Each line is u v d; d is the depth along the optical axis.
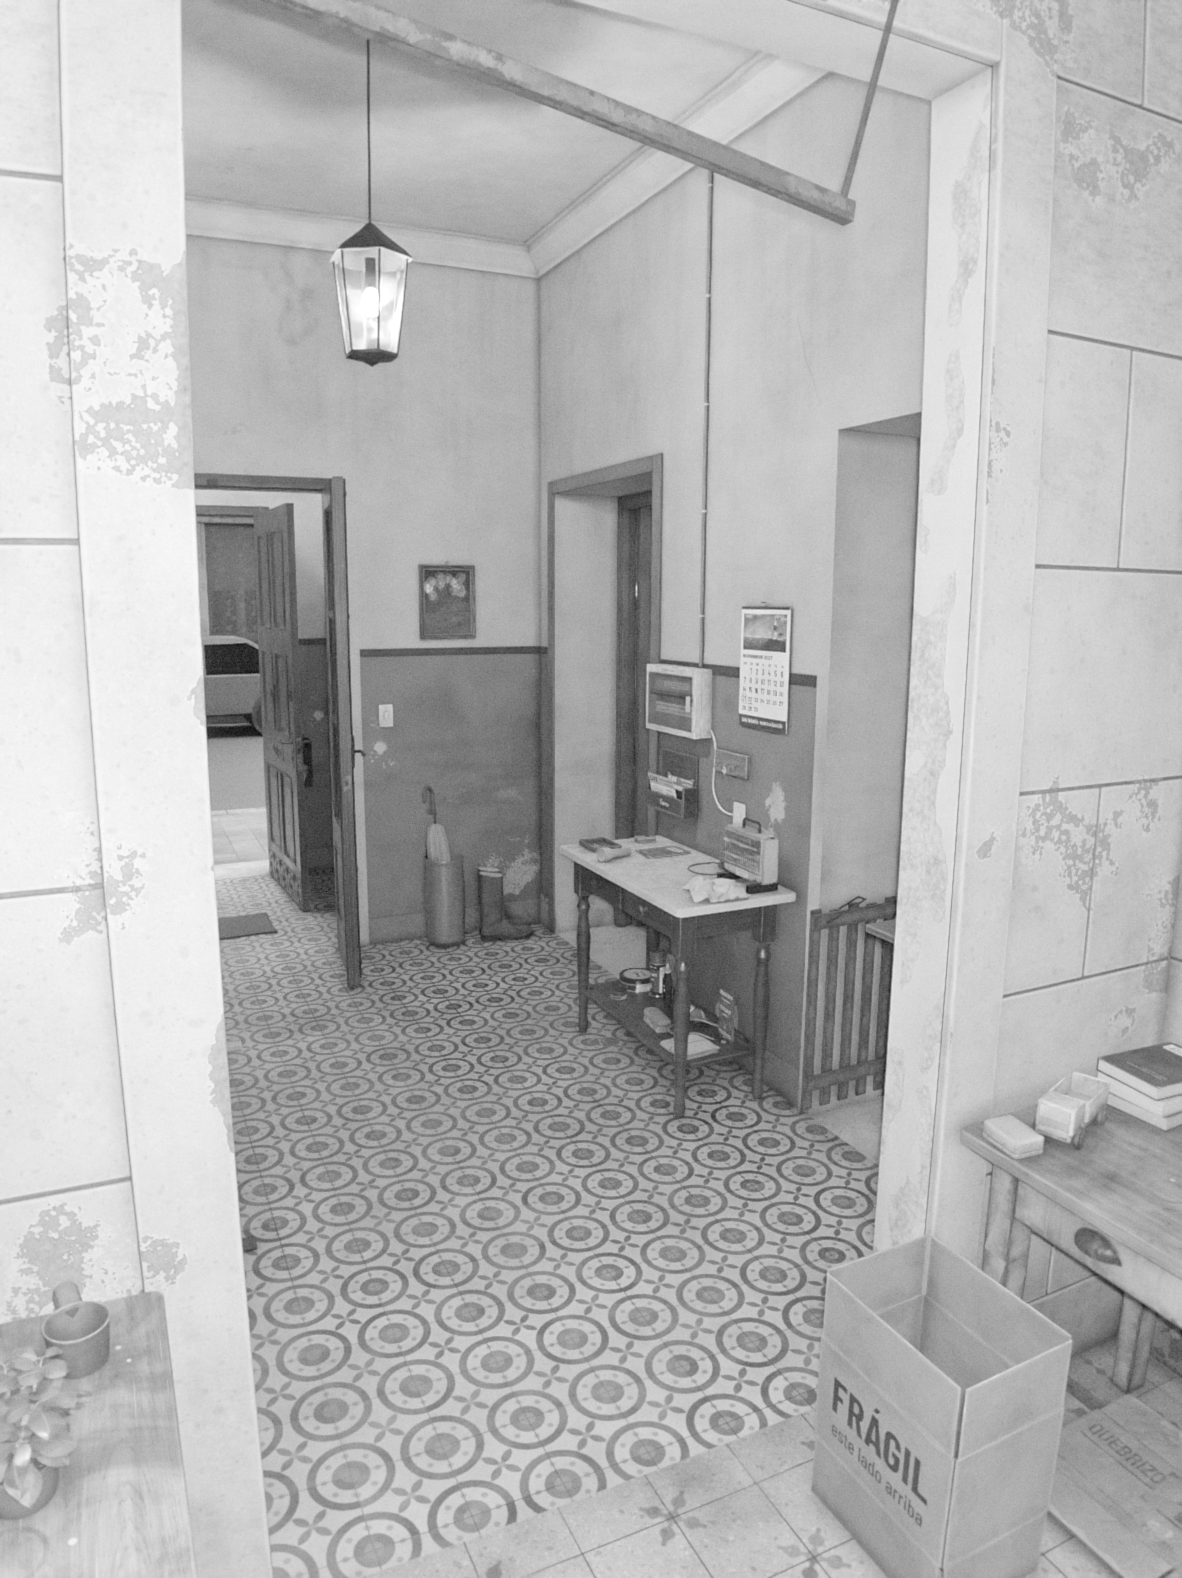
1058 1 1.779
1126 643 2.097
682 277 4.041
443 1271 2.785
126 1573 0.962
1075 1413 2.250
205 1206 1.448
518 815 5.735
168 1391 1.209
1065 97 1.817
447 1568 1.881
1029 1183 1.892
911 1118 2.145
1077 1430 2.165
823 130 3.205
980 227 1.806
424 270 5.058
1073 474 1.962
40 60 1.162
